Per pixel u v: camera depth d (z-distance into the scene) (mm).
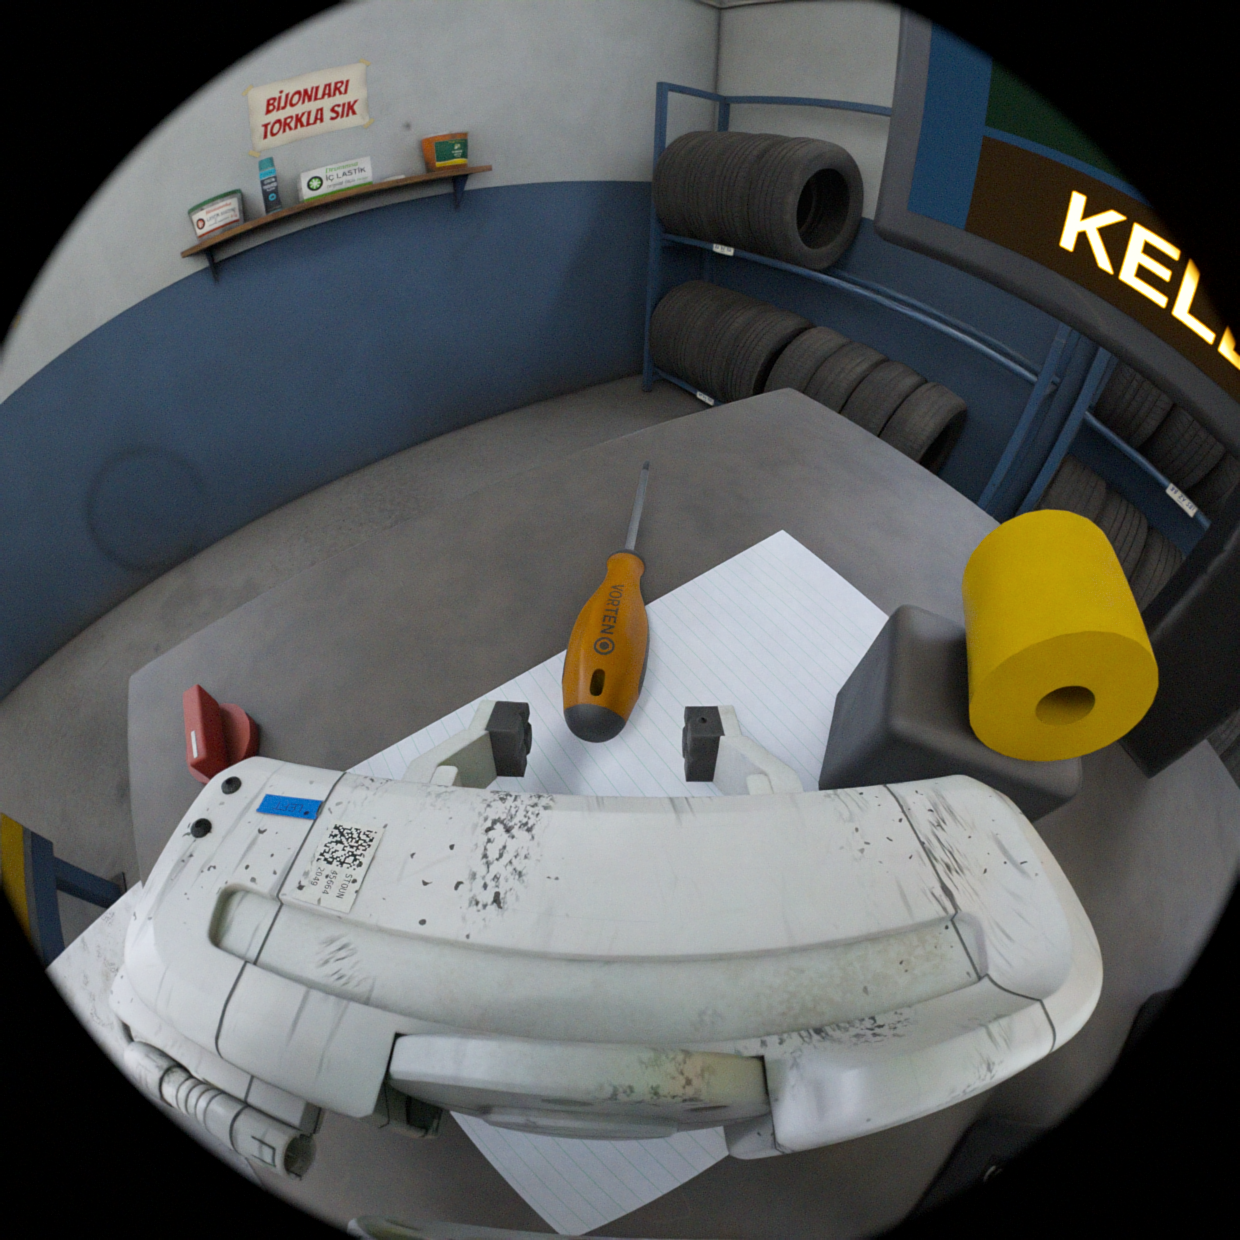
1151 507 1063
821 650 228
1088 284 96
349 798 91
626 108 1460
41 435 864
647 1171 88
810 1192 75
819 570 263
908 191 136
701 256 2365
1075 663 84
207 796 84
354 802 91
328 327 1561
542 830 89
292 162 963
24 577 1044
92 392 974
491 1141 94
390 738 194
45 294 567
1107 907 126
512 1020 55
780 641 231
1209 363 64
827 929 66
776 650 228
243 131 736
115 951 185
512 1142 94
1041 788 113
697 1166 89
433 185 1373
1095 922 124
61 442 961
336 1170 72
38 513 1000
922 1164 73
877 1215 60
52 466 972
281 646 221
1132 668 74
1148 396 636
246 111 677
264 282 1249
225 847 73
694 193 1496
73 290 663
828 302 1939
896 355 1808
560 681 215
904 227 150
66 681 1240
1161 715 152
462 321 1925
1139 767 170
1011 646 94
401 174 1262
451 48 898
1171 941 98
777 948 65
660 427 358
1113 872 137
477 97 1141
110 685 1265
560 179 1634
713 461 330
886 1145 84
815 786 184
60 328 707
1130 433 780
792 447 349
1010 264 121
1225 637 107
